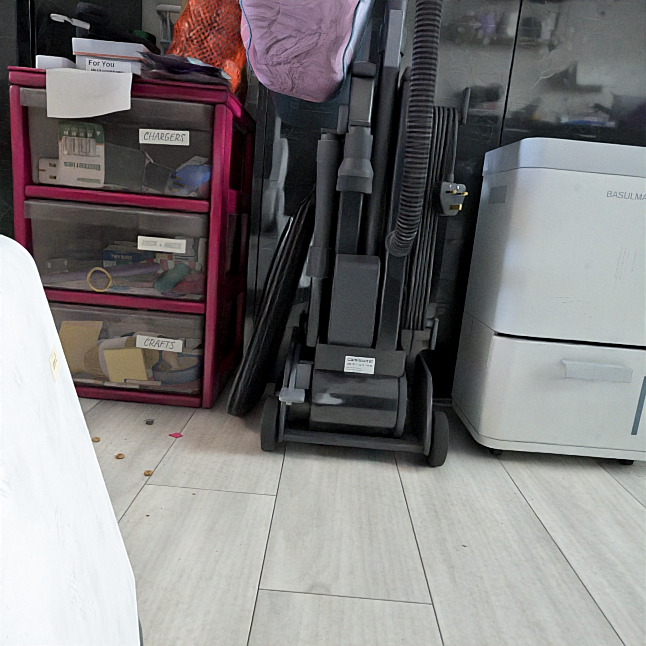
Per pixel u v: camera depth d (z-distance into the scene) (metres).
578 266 0.864
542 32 1.038
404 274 0.876
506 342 0.898
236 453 0.891
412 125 0.703
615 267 0.865
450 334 1.168
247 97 1.358
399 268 0.872
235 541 0.657
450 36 1.042
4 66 1.001
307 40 0.739
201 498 0.746
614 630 0.567
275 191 1.109
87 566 0.233
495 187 0.965
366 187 0.792
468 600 0.591
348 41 0.742
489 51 1.046
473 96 1.064
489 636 0.542
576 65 1.049
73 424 0.287
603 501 0.841
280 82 0.865
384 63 0.817
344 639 0.521
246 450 0.905
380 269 0.918
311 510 0.741
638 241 0.856
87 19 0.981
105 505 0.339
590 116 1.069
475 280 1.038
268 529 0.688
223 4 0.997
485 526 0.741
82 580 0.216
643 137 1.075
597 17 1.030
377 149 0.855
